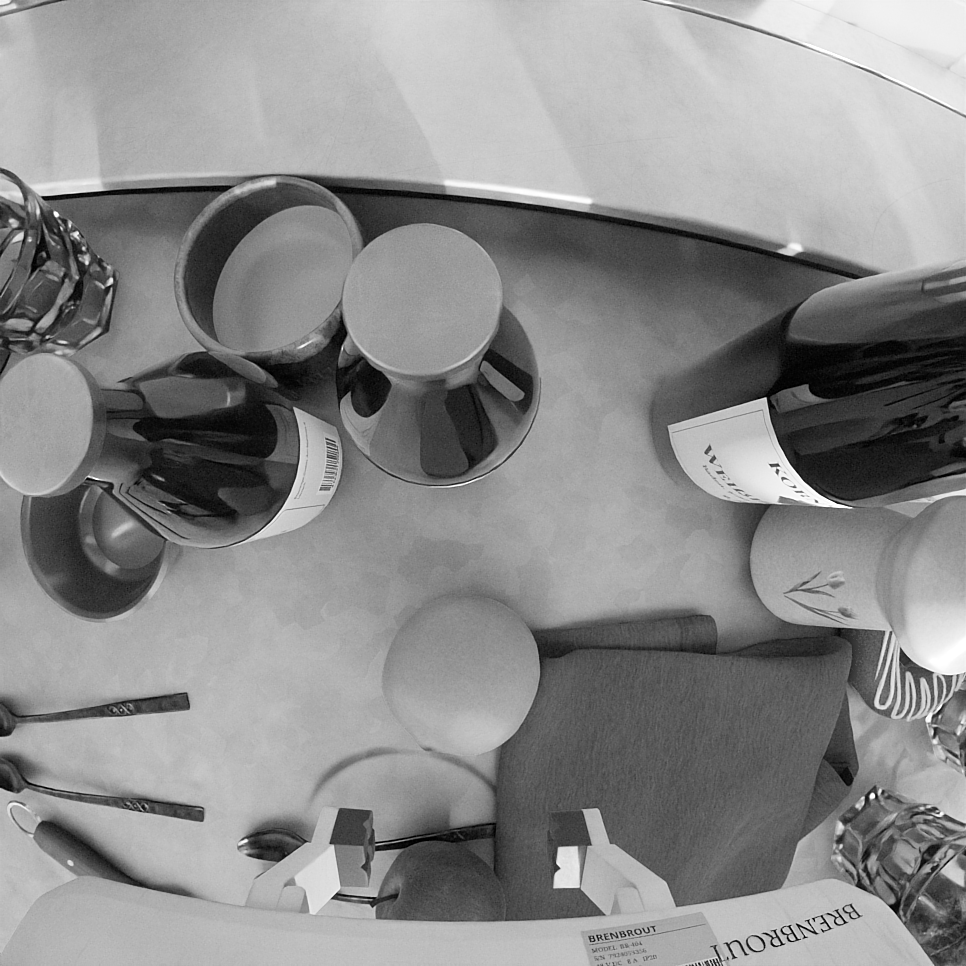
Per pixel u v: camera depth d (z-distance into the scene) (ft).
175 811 0.872
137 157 0.694
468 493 0.904
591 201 0.741
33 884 0.858
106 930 0.277
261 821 0.890
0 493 0.850
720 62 0.747
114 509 0.846
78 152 0.686
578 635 0.902
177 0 0.689
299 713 0.892
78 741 0.866
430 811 0.908
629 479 0.919
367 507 0.894
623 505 0.919
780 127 0.754
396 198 0.889
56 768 0.862
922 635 0.529
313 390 0.886
